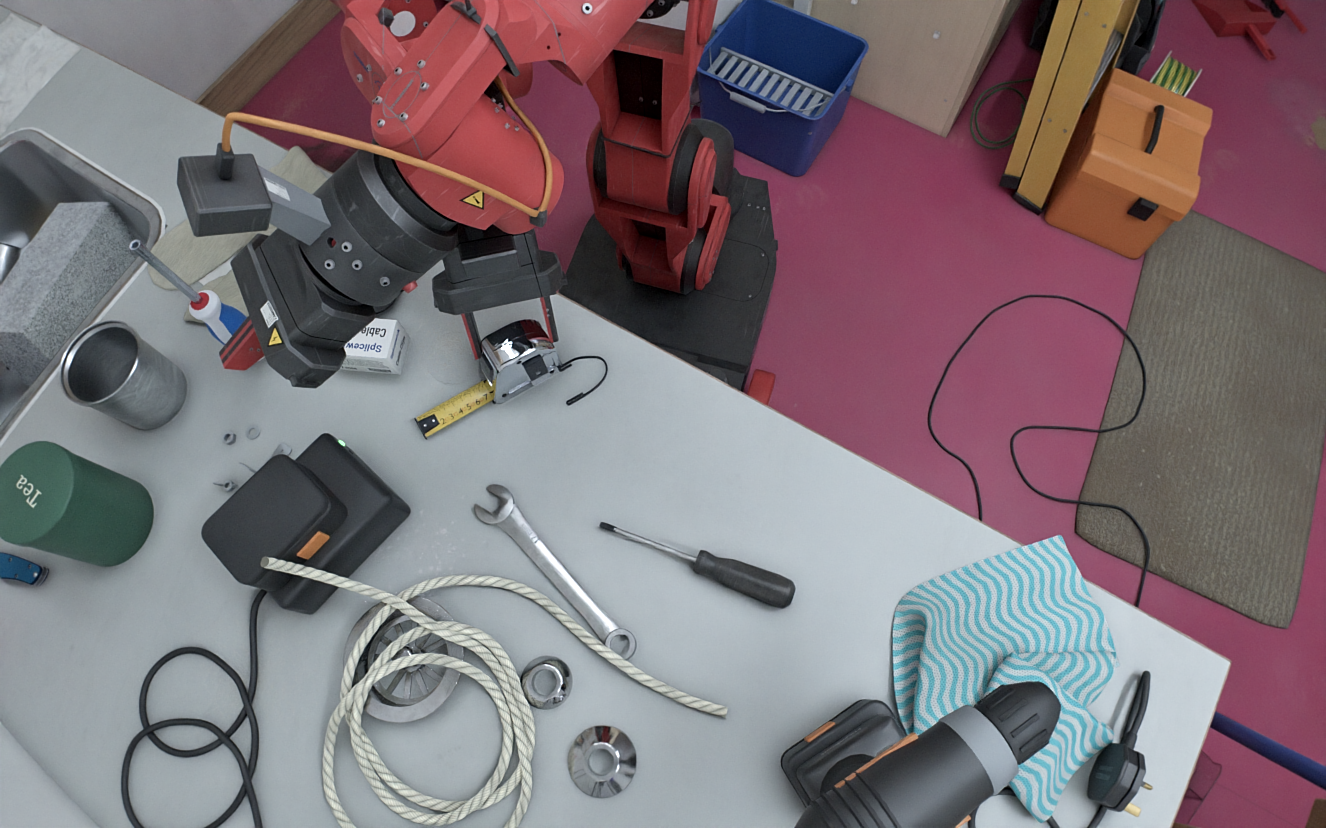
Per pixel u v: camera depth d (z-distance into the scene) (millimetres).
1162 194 1616
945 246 1849
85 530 636
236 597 697
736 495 724
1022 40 2097
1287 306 1771
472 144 438
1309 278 1800
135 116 917
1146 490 1614
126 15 1625
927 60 1789
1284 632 1502
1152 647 664
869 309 1791
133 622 688
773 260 1647
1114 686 654
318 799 633
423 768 642
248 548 600
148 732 642
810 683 662
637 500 724
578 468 736
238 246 829
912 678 660
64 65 962
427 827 625
